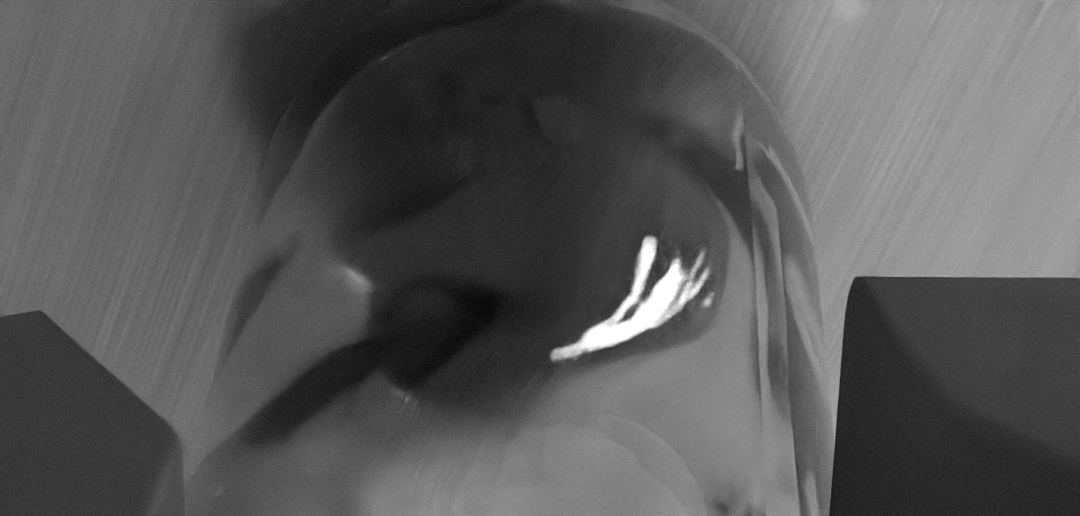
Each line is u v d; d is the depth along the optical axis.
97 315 0.206
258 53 0.194
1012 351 0.113
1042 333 0.116
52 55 0.195
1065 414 0.103
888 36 0.191
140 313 0.206
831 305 0.203
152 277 0.204
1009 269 0.201
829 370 0.206
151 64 0.195
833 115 0.195
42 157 0.199
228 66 0.195
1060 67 0.192
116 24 0.193
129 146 0.198
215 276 0.204
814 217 0.199
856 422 0.127
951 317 0.119
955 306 0.121
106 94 0.196
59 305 0.206
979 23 0.191
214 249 0.203
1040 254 0.200
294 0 0.192
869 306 0.123
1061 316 0.119
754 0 0.190
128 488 0.095
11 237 0.203
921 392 0.109
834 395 0.207
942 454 0.105
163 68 0.195
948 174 0.197
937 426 0.106
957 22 0.191
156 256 0.203
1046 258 0.200
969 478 0.103
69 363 0.112
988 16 0.190
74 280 0.204
